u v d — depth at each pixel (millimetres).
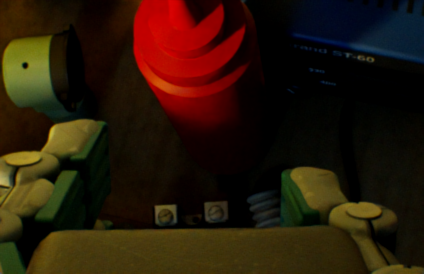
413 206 474
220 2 328
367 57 417
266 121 443
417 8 412
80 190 158
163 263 70
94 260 71
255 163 483
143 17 340
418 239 468
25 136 515
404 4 413
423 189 476
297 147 492
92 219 172
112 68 520
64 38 431
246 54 346
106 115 512
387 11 413
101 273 68
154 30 328
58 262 70
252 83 368
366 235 162
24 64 428
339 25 414
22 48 430
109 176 192
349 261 71
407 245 468
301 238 75
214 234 76
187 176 495
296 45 425
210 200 490
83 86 457
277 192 470
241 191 489
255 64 358
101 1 533
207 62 332
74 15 533
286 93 469
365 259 152
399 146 484
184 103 355
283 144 493
